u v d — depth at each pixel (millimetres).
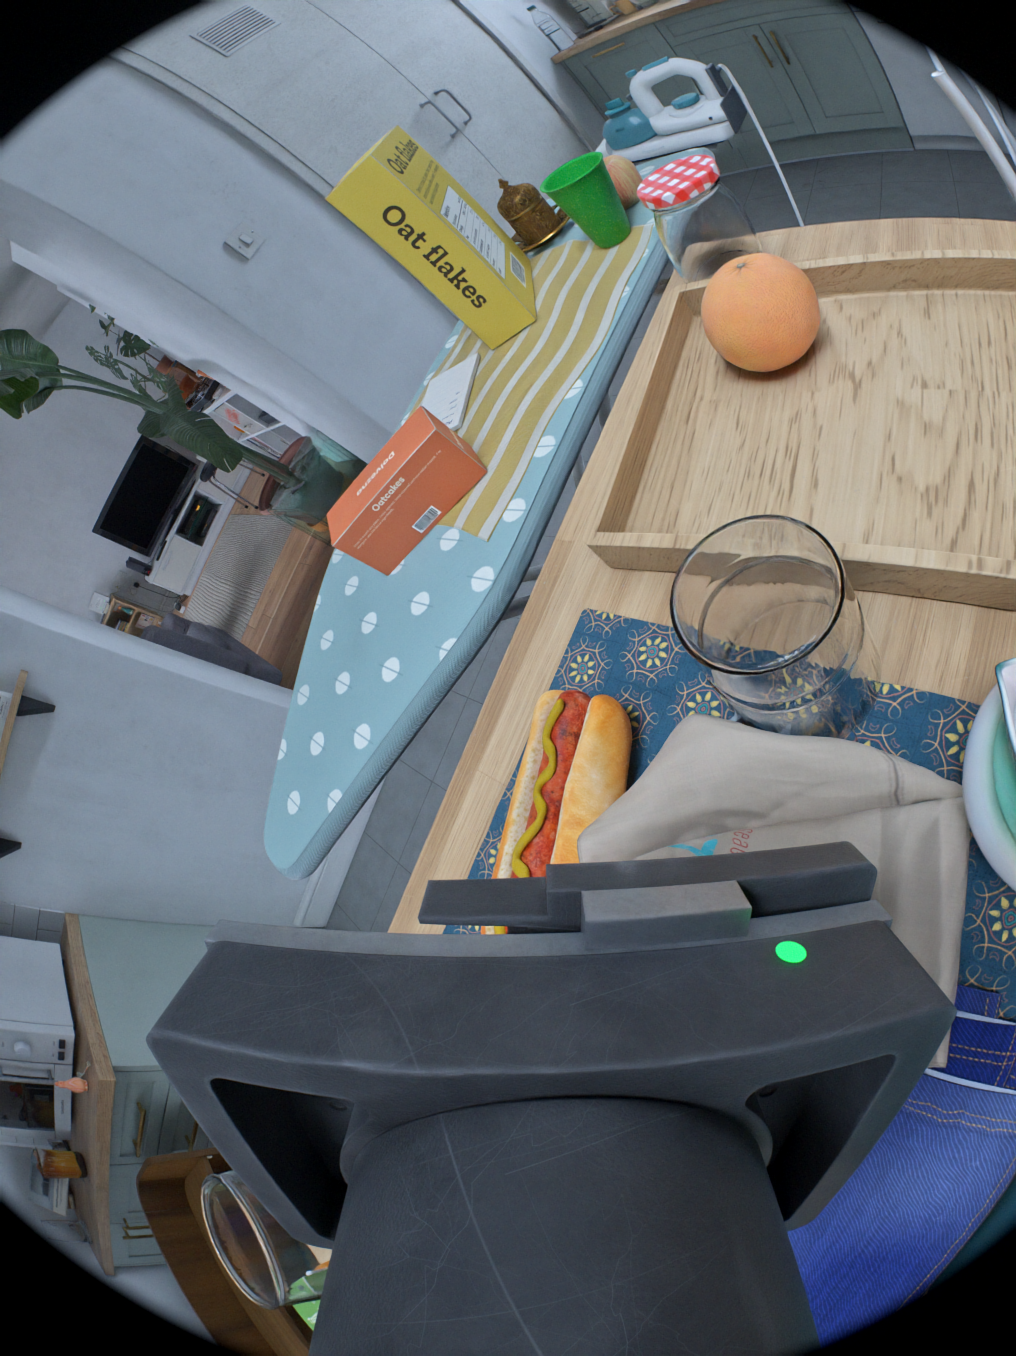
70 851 1121
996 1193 97
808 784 205
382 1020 53
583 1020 53
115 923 1210
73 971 944
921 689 210
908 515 229
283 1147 61
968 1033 143
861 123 1199
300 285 1200
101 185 734
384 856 1706
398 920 357
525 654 365
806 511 265
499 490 495
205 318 1139
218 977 57
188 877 1390
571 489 1726
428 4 986
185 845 1368
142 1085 818
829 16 749
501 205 597
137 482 3871
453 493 521
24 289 1865
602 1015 53
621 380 1759
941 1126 130
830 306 290
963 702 195
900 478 236
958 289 230
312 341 1280
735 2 868
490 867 322
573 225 621
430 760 1716
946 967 151
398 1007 55
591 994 57
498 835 328
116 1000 946
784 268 243
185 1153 762
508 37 1244
